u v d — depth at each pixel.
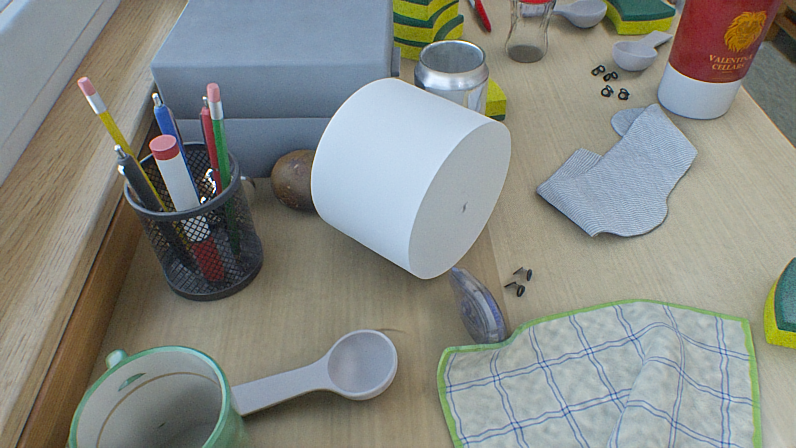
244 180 0.505
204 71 0.479
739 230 0.497
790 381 0.397
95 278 0.427
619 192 0.524
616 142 0.587
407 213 0.385
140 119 0.518
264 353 0.424
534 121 0.617
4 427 0.317
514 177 0.554
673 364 0.383
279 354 0.424
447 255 0.457
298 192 0.507
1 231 0.419
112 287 0.452
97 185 0.452
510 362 0.409
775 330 0.408
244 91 0.492
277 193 0.515
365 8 0.538
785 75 2.303
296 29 0.513
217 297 0.457
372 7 0.539
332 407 0.393
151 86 0.553
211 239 0.442
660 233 0.497
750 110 0.620
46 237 0.414
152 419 0.353
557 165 0.565
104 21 0.639
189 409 0.365
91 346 0.416
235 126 0.519
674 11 0.730
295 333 0.436
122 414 0.330
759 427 0.371
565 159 0.571
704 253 0.480
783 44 2.473
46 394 0.359
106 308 0.441
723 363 0.404
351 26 0.514
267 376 0.411
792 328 0.401
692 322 0.428
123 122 0.512
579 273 0.469
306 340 0.431
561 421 0.377
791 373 0.401
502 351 0.405
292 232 0.511
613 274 0.467
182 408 0.363
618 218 0.502
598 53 0.712
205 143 0.428
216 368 0.311
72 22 0.529
